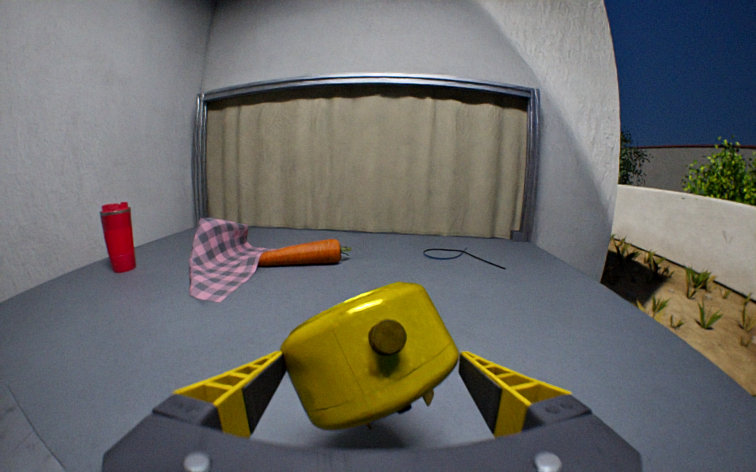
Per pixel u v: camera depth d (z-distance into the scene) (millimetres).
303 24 900
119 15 432
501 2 794
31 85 227
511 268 640
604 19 722
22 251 284
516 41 833
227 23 914
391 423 211
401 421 213
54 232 399
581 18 748
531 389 78
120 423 138
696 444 77
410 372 108
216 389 76
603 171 904
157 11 586
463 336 356
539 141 843
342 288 513
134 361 227
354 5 864
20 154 252
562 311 406
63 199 426
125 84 579
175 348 274
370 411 99
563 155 917
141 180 750
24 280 285
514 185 939
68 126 400
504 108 885
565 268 631
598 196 932
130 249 490
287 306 428
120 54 511
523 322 383
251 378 90
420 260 697
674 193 2701
